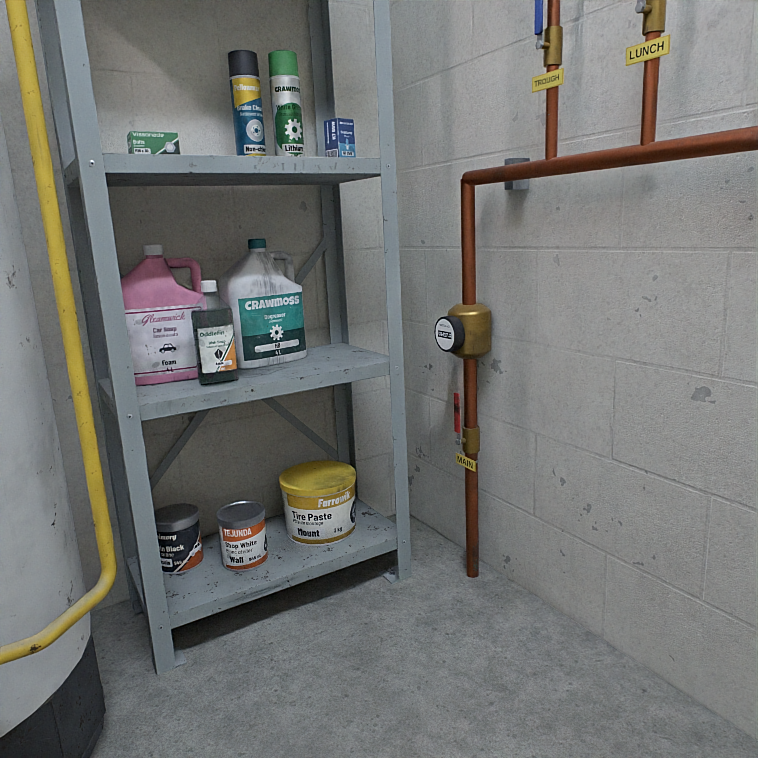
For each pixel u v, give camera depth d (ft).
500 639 4.282
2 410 2.737
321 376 4.342
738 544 3.279
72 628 3.222
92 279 4.349
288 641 4.366
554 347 4.176
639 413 3.679
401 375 4.685
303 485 4.827
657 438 3.601
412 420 5.882
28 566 2.889
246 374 4.410
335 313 5.392
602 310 3.789
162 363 4.222
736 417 3.177
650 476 3.684
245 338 4.515
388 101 4.224
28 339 2.970
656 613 3.808
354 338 5.622
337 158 4.115
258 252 4.568
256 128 4.401
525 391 4.488
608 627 4.165
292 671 4.067
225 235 4.852
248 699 3.841
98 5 4.142
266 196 4.967
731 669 3.432
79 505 4.644
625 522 3.900
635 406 3.695
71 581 3.255
